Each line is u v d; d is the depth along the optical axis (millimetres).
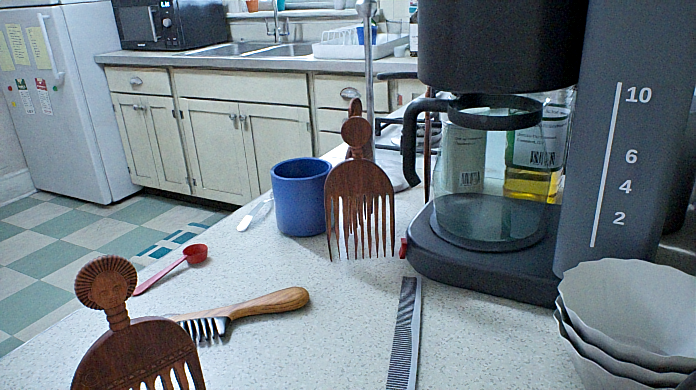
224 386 424
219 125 2579
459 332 471
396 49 2057
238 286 564
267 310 507
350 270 582
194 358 335
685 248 585
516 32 423
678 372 323
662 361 314
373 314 504
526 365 427
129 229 2778
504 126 492
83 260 2481
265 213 739
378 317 499
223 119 2549
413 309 503
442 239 564
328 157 955
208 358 457
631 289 416
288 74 2241
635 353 324
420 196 765
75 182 3070
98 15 2774
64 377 443
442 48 461
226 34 2946
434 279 548
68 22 2628
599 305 416
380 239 647
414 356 440
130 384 308
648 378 324
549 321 478
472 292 529
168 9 2591
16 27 2742
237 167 2635
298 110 2291
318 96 2209
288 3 2824
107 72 2828
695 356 367
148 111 2789
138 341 304
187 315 501
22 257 2543
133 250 2550
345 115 2181
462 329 475
